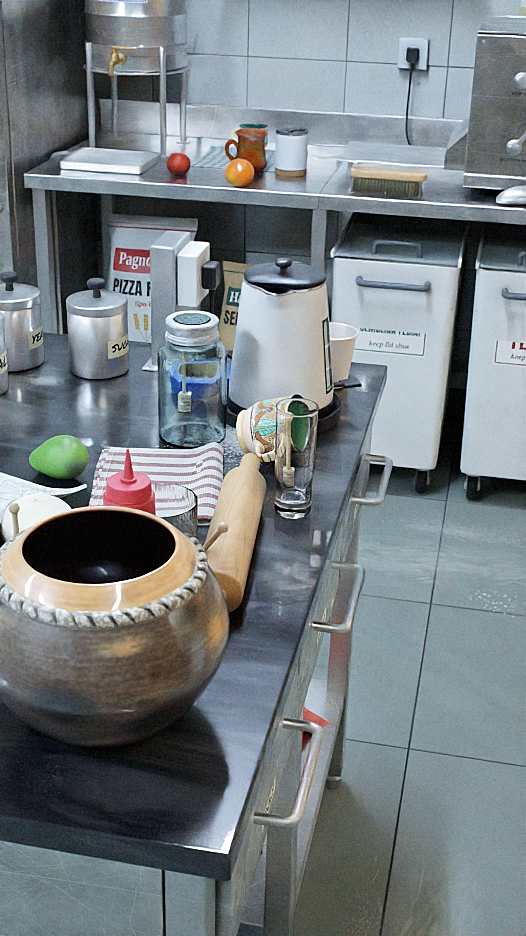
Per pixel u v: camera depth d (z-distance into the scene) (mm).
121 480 1199
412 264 3121
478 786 2344
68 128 3595
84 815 1014
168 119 3726
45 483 1571
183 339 1614
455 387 3943
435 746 2451
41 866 1054
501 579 3051
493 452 3307
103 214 3850
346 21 3529
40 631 996
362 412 1806
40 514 1383
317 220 3133
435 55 3517
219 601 1078
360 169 3064
